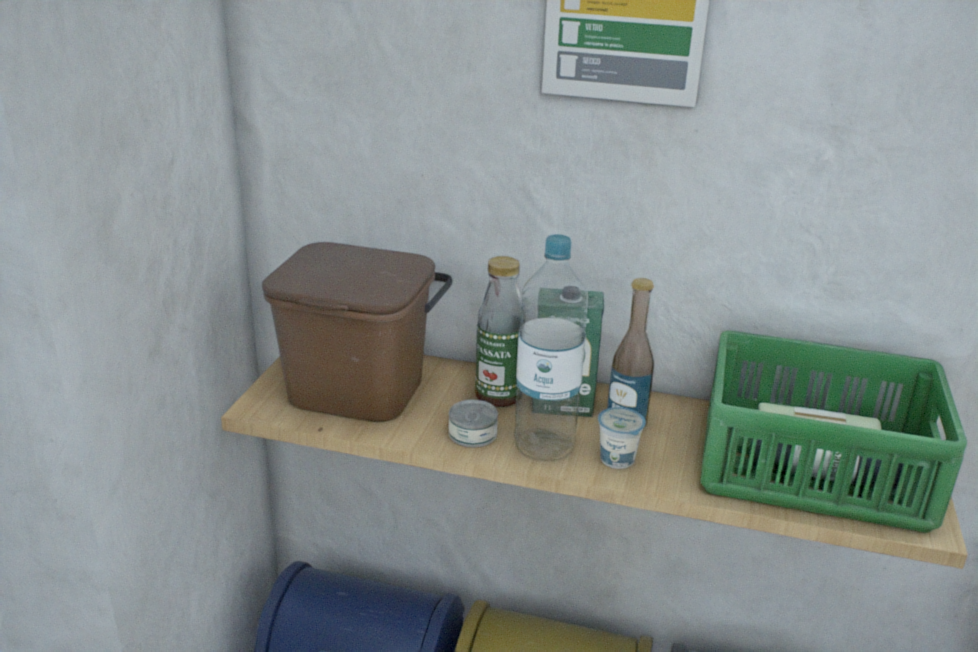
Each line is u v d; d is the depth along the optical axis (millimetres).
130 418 1296
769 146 1262
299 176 1472
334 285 1313
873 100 1203
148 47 1210
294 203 1496
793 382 1409
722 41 1218
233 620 1709
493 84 1325
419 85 1354
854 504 1195
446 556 1751
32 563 1323
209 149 1389
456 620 1679
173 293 1355
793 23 1187
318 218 1497
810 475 1193
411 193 1435
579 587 1701
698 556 1601
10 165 1025
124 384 1270
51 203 1078
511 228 1416
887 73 1184
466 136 1370
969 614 1509
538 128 1336
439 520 1716
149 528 1383
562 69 1280
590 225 1380
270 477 1780
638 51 1244
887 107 1202
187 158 1336
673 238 1355
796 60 1205
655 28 1225
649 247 1371
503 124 1347
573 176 1354
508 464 1292
